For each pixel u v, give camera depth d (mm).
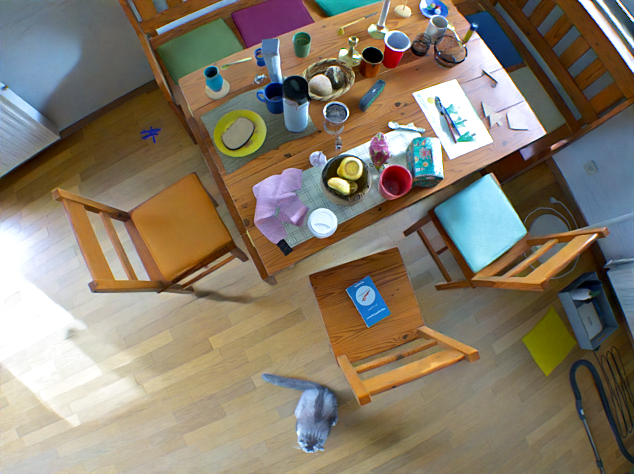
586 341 1781
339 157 1129
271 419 1786
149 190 1981
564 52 1450
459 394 1813
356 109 1274
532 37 1574
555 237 1299
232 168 1227
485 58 1328
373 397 1810
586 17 1230
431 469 1742
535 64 1662
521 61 1637
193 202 1481
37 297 1869
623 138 1438
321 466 1745
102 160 2011
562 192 2013
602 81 1403
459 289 1908
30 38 1304
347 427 1782
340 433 1777
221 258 1922
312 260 1926
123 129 2046
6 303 1858
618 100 1315
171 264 1444
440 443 1767
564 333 1866
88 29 1455
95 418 1762
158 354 1833
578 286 1884
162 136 2038
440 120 1272
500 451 1755
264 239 1191
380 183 1126
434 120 1271
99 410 1771
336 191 1162
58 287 1881
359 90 1287
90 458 1720
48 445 1722
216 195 1980
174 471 1725
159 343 1842
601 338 1862
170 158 2014
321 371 1831
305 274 1914
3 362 1797
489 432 1775
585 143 1693
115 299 1877
